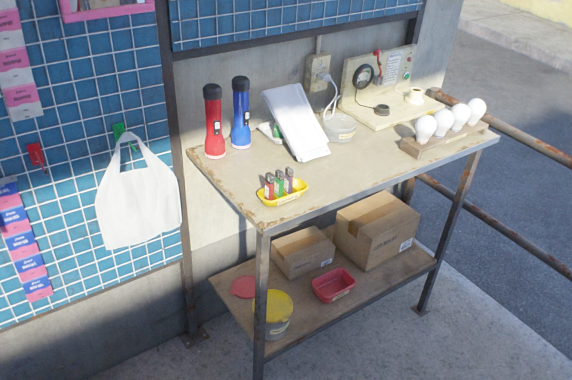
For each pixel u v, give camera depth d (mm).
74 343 1585
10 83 1000
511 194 2788
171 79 1229
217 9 1192
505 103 3795
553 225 2574
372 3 1474
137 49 1130
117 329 1667
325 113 1568
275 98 1328
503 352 1898
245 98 1276
